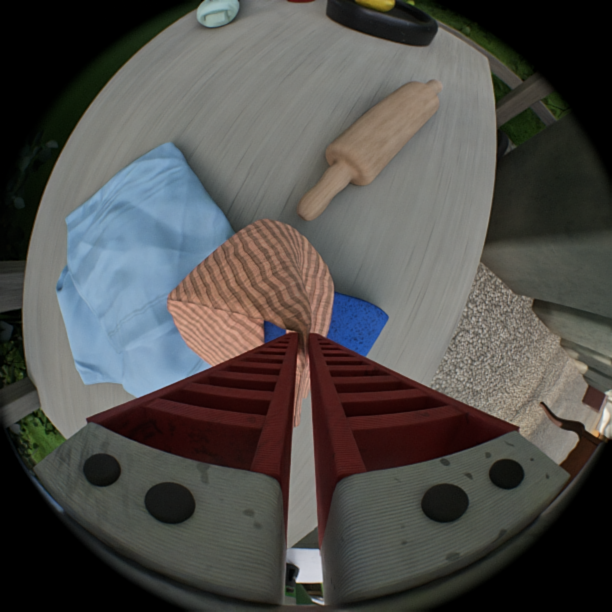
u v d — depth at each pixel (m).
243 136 0.156
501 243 0.500
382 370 0.050
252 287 0.105
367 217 0.168
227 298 0.102
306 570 0.264
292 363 0.055
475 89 0.148
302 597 0.283
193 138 0.153
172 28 0.107
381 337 0.180
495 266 0.640
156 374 0.158
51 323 0.165
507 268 0.583
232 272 0.108
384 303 0.177
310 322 0.105
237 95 0.149
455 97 0.152
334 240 0.170
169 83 0.138
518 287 0.638
